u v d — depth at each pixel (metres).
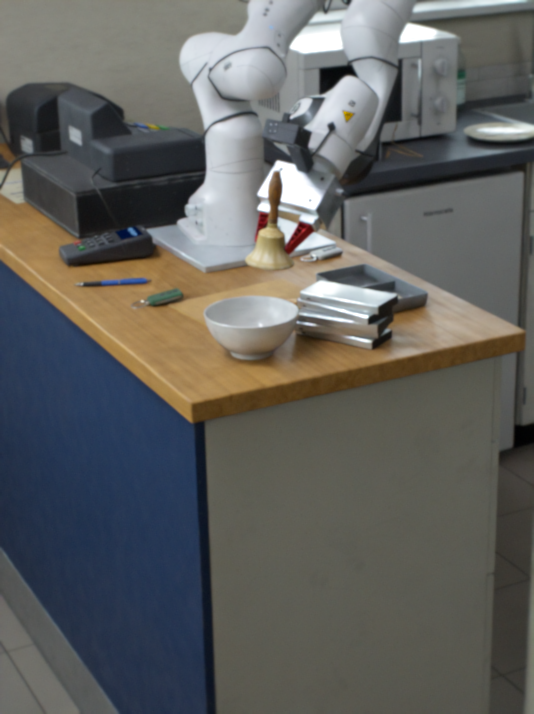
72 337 2.645
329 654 2.449
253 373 2.249
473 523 2.504
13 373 3.056
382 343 2.355
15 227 3.032
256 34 2.701
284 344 2.363
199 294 2.606
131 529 2.542
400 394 2.345
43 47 3.757
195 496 2.234
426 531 2.461
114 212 2.934
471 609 2.565
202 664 2.344
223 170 2.790
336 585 2.409
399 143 3.881
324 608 2.413
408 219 3.713
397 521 2.425
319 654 2.439
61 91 3.510
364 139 2.641
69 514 2.872
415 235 3.738
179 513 2.312
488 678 2.641
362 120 2.525
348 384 2.267
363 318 2.307
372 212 3.657
